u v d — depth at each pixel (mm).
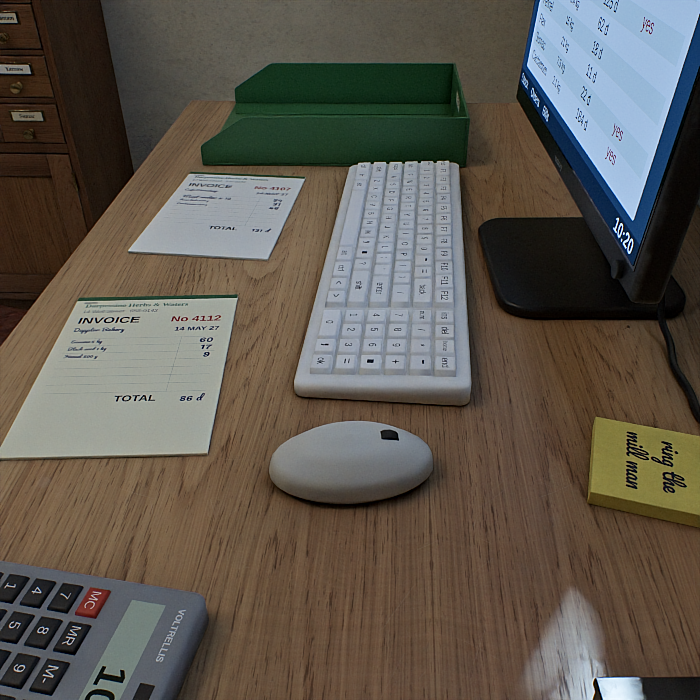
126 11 1816
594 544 441
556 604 407
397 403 550
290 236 774
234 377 578
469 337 619
